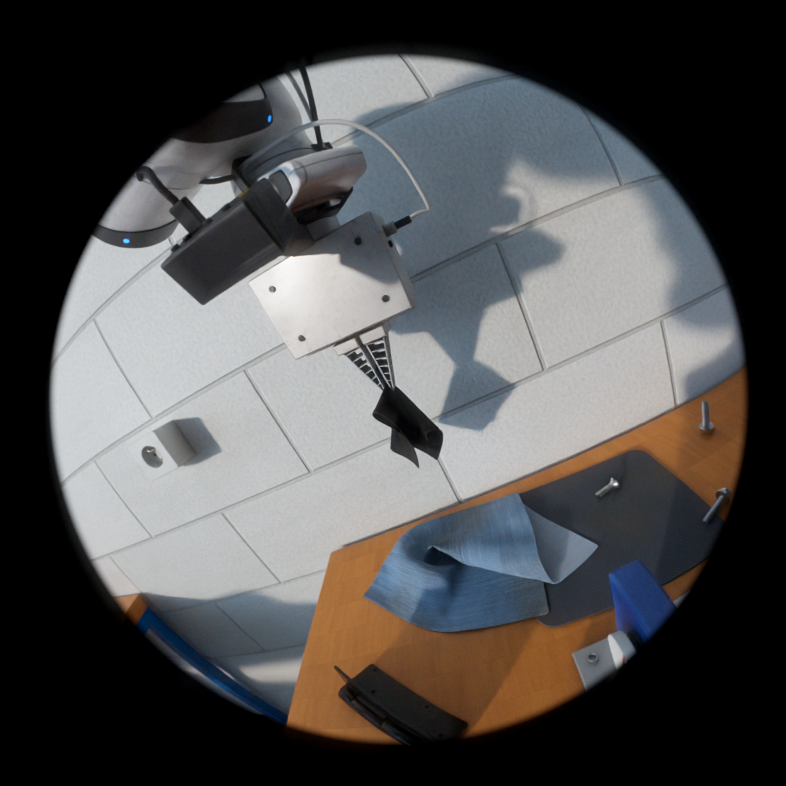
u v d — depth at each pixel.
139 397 0.456
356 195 0.368
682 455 0.357
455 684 0.252
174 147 0.149
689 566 0.233
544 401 0.452
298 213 0.239
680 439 0.381
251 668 0.693
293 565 0.560
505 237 0.382
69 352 0.431
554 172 0.354
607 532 0.320
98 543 0.570
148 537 0.551
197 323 0.419
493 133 0.341
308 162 0.187
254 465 0.491
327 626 0.379
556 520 0.372
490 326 0.419
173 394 0.454
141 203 0.185
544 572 0.301
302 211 0.239
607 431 0.467
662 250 0.379
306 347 0.298
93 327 0.419
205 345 0.430
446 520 0.469
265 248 0.149
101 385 0.450
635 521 0.313
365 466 0.489
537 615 0.276
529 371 0.438
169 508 0.525
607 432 0.468
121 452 0.489
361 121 0.339
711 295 0.394
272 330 0.423
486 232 0.381
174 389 0.451
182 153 0.157
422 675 0.273
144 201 0.184
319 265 0.260
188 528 0.538
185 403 0.458
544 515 0.388
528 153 0.348
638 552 0.280
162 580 0.591
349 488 0.503
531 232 0.379
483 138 0.344
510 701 0.216
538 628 0.267
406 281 0.284
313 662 0.334
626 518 0.323
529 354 0.430
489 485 0.499
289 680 0.705
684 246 0.374
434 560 0.401
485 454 0.481
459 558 0.372
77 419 0.471
